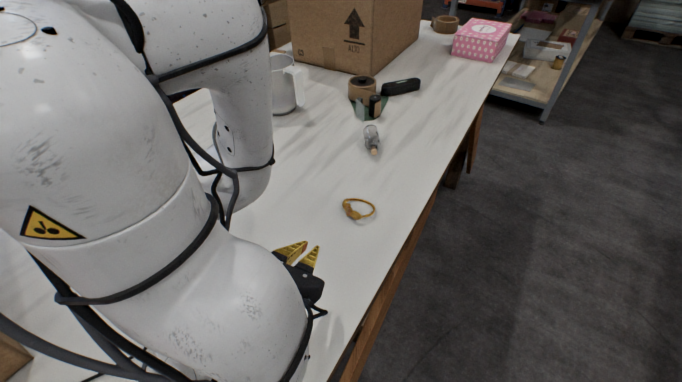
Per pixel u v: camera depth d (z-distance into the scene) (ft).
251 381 0.657
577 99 9.007
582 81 9.776
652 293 4.843
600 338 4.388
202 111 3.303
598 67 10.458
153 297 0.553
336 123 3.105
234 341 0.586
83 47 0.393
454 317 4.625
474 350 4.301
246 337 0.594
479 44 3.980
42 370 1.570
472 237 5.639
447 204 6.212
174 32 0.603
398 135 2.947
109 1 0.543
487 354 4.263
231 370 0.615
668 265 5.182
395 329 4.515
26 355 1.569
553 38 10.725
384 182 2.498
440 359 4.227
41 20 0.391
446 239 5.616
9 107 0.328
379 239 2.107
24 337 0.578
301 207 2.321
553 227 5.771
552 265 5.214
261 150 1.035
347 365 2.443
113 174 0.403
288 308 0.676
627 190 6.412
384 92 3.431
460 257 5.348
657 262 5.225
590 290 4.893
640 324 4.515
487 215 5.997
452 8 7.848
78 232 0.418
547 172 6.832
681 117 8.274
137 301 0.544
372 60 3.630
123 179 0.415
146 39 0.582
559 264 5.225
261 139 0.990
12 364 1.524
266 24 0.738
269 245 2.085
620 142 7.550
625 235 5.621
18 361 1.543
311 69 3.987
